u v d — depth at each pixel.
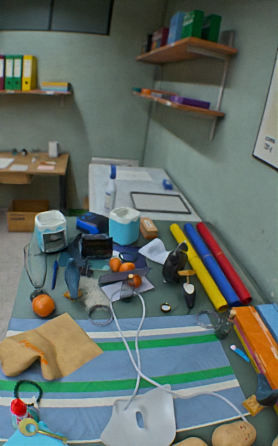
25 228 2.696
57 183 2.922
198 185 1.556
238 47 1.072
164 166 2.208
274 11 0.791
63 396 0.519
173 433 0.450
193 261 0.985
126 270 0.894
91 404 0.513
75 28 2.224
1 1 1.931
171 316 0.778
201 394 0.561
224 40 1.188
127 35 2.245
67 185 2.956
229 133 1.206
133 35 2.253
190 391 0.567
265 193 0.955
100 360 0.618
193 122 1.623
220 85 1.267
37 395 0.508
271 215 0.919
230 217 1.205
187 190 1.720
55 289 0.812
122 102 2.590
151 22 2.206
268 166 0.934
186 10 1.663
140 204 1.522
